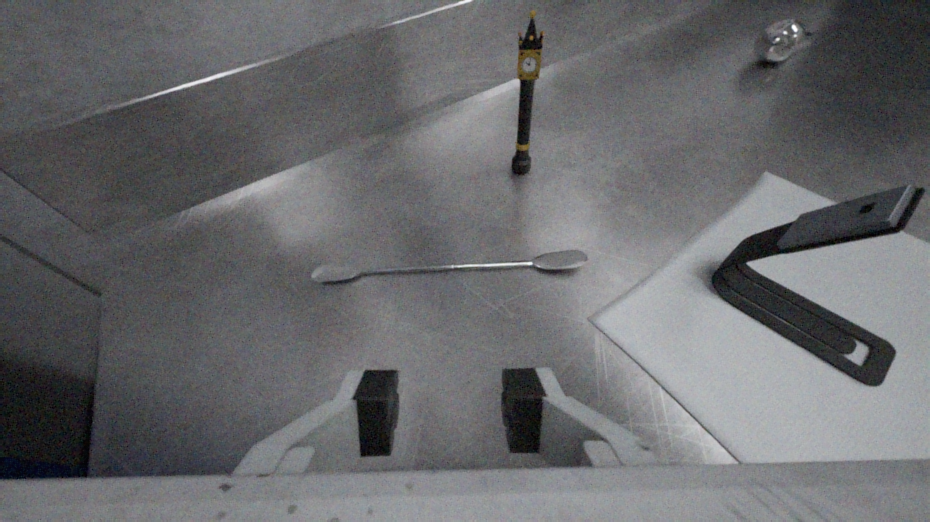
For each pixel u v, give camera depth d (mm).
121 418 209
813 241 170
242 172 331
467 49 374
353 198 319
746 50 438
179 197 316
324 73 314
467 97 410
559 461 87
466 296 244
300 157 351
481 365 212
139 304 262
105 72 281
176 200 316
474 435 188
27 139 240
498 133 366
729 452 174
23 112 272
